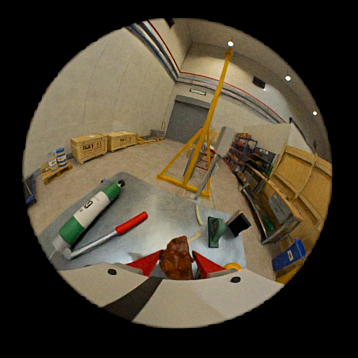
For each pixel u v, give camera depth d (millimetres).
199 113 5365
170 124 6162
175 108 5590
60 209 526
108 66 927
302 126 2317
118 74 1418
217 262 190
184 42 1965
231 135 1014
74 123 1150
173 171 2468
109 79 1305
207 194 1854
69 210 160
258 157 2829
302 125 2278
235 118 4827
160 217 306
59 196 633
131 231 225
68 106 740
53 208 440
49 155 552
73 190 884
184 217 335
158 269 152
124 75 1625
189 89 4747
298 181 941
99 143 1764
